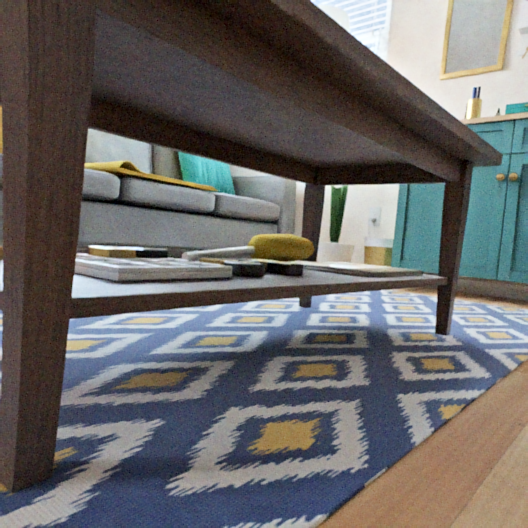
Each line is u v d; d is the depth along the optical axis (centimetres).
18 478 34.0
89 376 59.6
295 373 67.6
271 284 58.8
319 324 108.8
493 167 195.8
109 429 44.7
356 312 132.9
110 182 189.1
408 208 219.2
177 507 33.1
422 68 250.4
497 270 193.8
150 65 60.3
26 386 33.4
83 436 42.9
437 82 245.1
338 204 246.5
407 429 50.4
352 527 33.2
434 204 211.4
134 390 55.7
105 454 39.9
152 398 53.5
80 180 34.5
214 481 36.8
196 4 42.6
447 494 38.8
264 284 58.1
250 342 84.8
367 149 101.3
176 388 57.4
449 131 81.3
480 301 197.6
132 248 68.7
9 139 33.2
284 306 133.1
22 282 32.4
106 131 80.8
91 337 80.0
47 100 32.1
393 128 76.6
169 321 98.6
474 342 102.8
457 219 105.7
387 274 92.7
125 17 37.3
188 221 226.0
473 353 91.4
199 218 231.4
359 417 52.7
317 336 94.9
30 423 34.0
